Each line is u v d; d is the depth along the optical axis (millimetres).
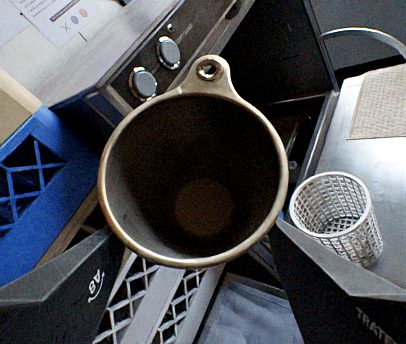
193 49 316
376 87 669
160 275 390
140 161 143
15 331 59
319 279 81
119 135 116
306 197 463
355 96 693
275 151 113
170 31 290
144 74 260
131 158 135
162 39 279
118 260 110
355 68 1951
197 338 443
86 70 336
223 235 164
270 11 670
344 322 71
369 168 545
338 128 658
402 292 70
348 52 1706
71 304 79
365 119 626
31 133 273
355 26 1569
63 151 294
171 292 404
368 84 690
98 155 327
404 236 436
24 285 72
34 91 716
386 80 665
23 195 269
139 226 133
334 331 76
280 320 389
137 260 482
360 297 65
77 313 82
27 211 270
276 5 652
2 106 258
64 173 295
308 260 87
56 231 289
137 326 363
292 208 431
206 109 132
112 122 280
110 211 103
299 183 625
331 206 492
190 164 176
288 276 102
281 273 108
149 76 264
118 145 120
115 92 246
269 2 653
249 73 851
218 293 474
